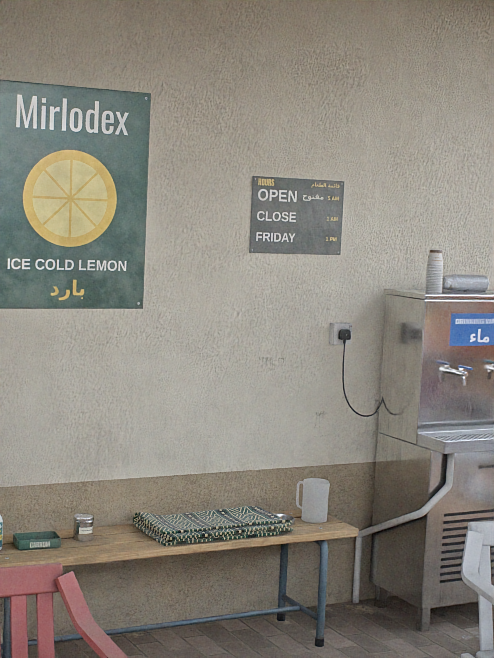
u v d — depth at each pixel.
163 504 4.675
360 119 4.888
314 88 4.774
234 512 4.642
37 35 4.242
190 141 4.556
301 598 5.016
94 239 4.419
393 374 4.915
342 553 5.086
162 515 4.532
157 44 4.451
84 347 4.453
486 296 4.847
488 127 5.186
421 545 4.752
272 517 4.556
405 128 4.992
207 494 4.758
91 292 4.437
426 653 4.563
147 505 4.644
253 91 4.653
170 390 4.634
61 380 4.426
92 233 4.413
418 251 5.091
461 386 4.848
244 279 4.727
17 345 4.335
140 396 4.579
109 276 4.462
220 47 4.569
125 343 4.526
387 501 4.960
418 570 4.771
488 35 5.132
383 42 4.897
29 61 4.240
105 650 2.692
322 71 4.782
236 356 4.749
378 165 4.952
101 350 4.485
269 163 4.720
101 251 4.437
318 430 4.962
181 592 4.754
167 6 4.453
